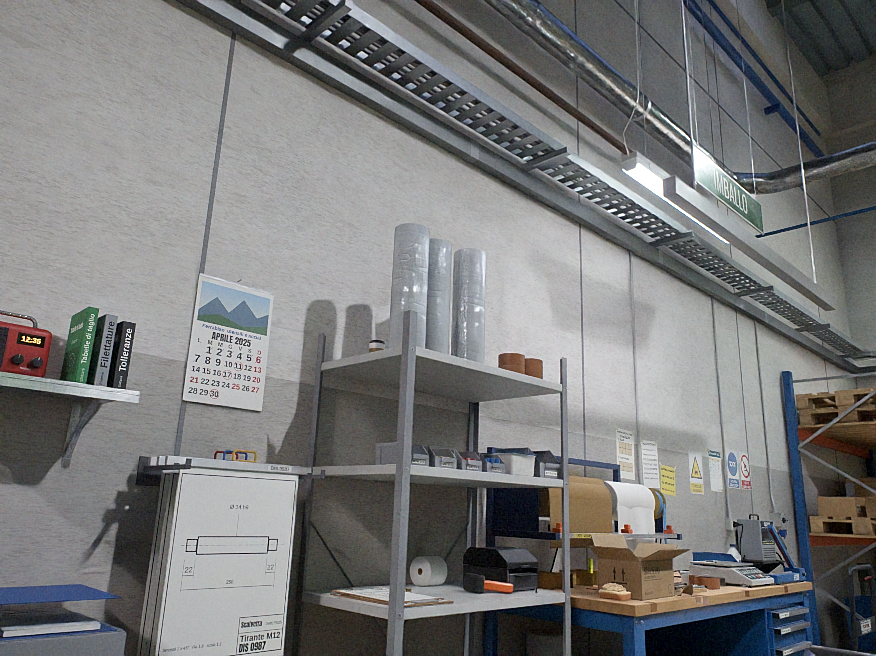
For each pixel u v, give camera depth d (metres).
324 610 2.512
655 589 2.788
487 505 3.162
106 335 1.914
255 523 2.165
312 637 2.459
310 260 2.730
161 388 2.217
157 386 2.209
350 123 3.009
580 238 4.234
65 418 2.001
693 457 4.842
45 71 2.122
